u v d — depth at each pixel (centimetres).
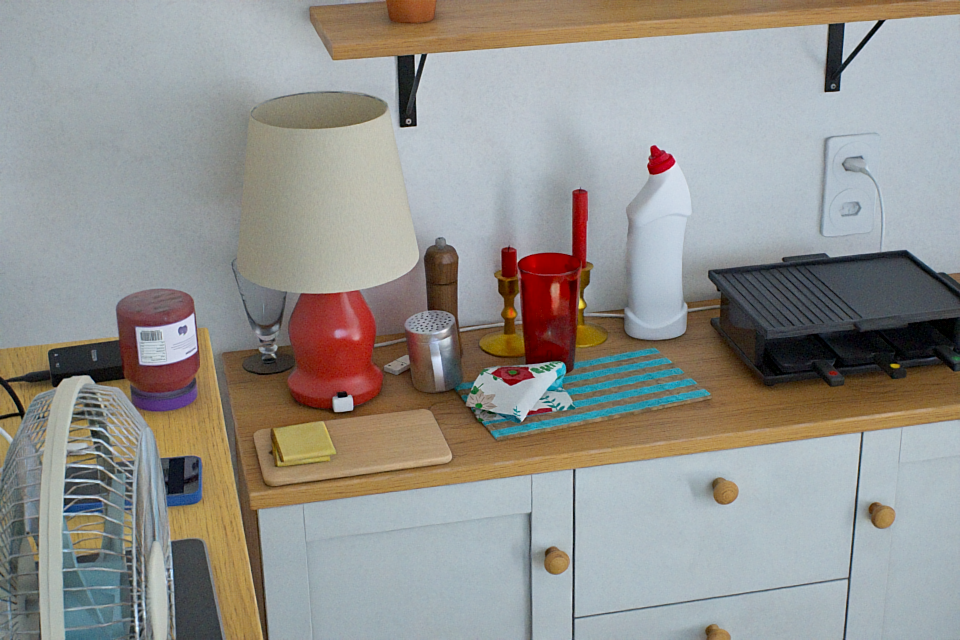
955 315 217.8
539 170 232.7
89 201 219.8
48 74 211.9
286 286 200.8
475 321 239.9
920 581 224.0
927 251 252.7
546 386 212.3
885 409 210.9
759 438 206.7
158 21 212.4
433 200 230.9
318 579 202.2
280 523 196.9
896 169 245.7
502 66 225.4
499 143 229.7
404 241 205.3
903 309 219.1
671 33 205.5
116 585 84.6
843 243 248.8
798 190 243.4
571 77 228.3
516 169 231.9
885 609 224.6
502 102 227.4
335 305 209.7
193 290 228.1
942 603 226.5
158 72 215.0
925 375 220.0
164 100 216.7
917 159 245.9
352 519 199.0
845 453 211.7
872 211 246.7
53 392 83.9
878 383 218.0
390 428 206.4
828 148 240.9
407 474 197.4
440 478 198.5
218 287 228.8
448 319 216.1
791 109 237.9
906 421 210.8
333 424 207.7
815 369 212.4
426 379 216.7
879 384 217.7
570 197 235.5
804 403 212.9
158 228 223.4
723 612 217.5
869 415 209.5
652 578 212.6
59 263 222.3
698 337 232.9
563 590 210.2
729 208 242.0
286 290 201.0
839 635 223.5
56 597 74.3
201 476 143.0
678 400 213.4
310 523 197.9
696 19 205.6
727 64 232.8
